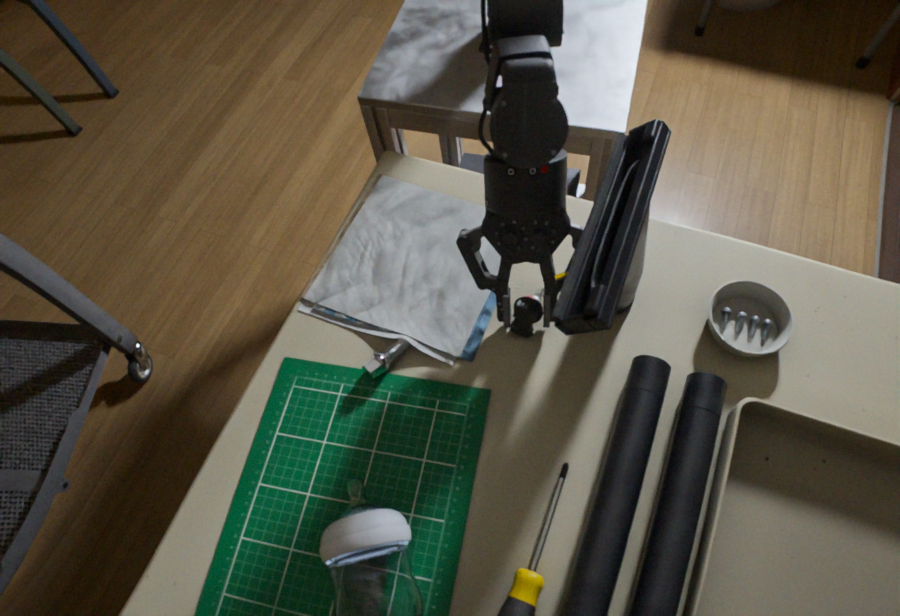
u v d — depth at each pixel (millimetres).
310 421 569
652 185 504
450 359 589
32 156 1659
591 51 807
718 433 538
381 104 797
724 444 516
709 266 621
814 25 1688
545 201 497
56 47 1885
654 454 534
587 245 501
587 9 851
